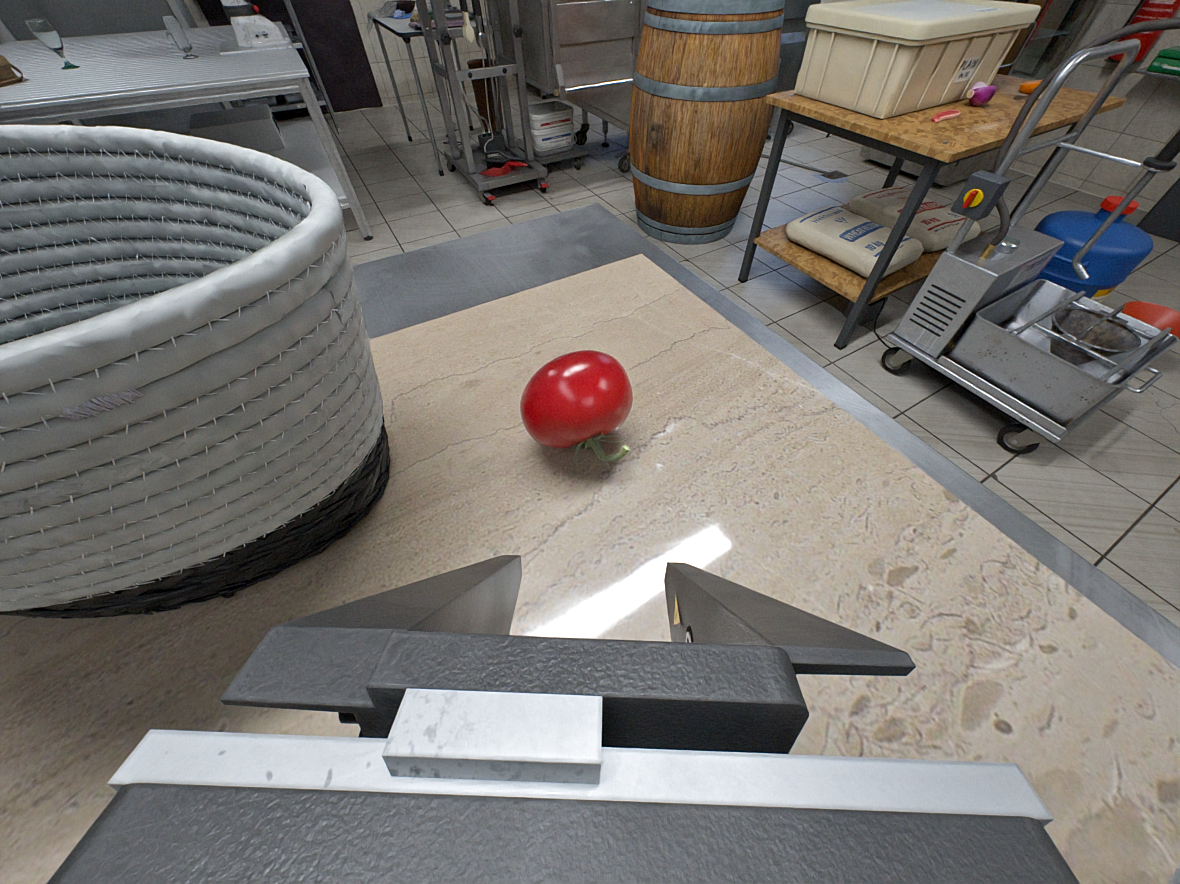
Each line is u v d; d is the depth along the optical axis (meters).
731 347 0.356
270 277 0.133
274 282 0.134
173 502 0.153
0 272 0.238
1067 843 0.165
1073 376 1.182
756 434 0.296
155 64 1.863
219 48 2.088
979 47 1.346
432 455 0.285
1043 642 0.211
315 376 0.167
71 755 0.184
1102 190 2.649
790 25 2.861
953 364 1.420
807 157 3.114
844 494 0.265
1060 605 0.222
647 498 0.264
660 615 0.220
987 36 1.332
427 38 2.321
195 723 0.191
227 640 0.213
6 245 0.234
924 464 0.283
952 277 1.339
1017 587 0.228
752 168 2.072
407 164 3.050
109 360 0.111
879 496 0.264
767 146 3.266
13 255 0.237
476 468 0.278
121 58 1.946
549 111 2.849
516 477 0.274
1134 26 0.996
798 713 0.052
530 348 0.356
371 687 0.050
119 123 3.266
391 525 0.253
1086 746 0.184
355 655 0.058
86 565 0.156
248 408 0.150
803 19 2.881
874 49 1.275
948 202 2.620
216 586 0.208
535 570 0.235
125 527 0.151
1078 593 0.226
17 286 0.244
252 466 0.165
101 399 0.116
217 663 0.206
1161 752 0.183
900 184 2.799
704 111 1.803
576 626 0.216
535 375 0.248
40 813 0.172
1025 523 0.255
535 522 0.254
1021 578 0.231
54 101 1.537
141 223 0.242
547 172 2.853
